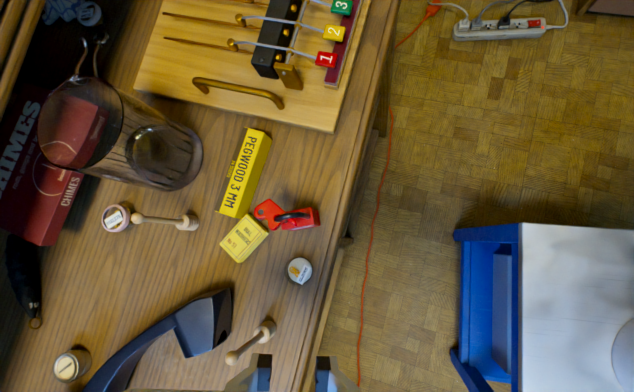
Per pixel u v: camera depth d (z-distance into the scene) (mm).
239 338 414
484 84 1078
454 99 1087
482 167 1041
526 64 1064
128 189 472
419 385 981
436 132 1082
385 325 1022
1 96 323
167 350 427
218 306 378
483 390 701
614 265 505
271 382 399
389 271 1043
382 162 1098
